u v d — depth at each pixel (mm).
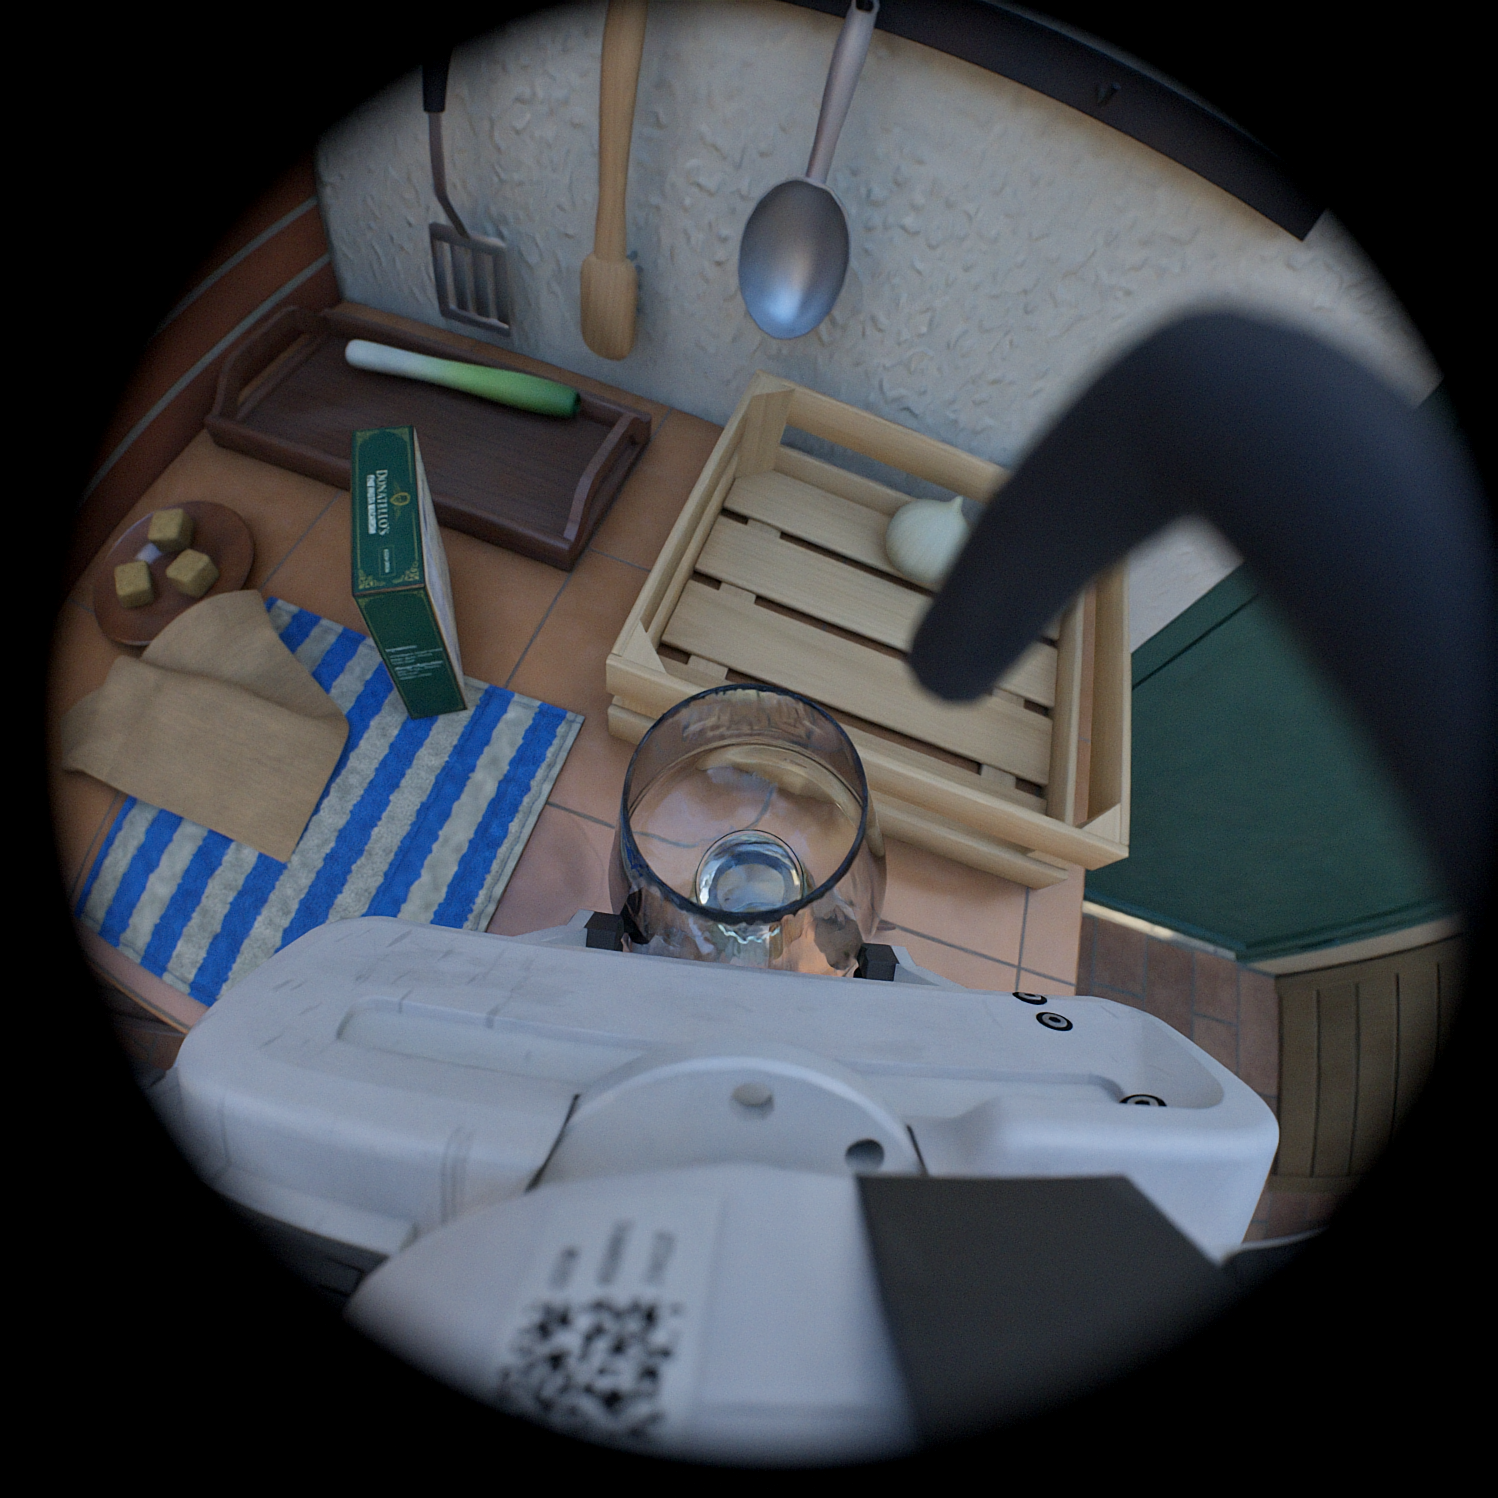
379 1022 107
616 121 367
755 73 369
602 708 460
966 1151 87
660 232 480
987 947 448
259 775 362
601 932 181
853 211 433
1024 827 394
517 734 433
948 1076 117
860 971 200
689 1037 117
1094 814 430
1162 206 370
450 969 126
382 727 413
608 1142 88
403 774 404
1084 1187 51
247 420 489
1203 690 771
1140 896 1353
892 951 195
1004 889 470
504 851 398
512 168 457
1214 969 1469
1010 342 483
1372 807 858
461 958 132
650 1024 119
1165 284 411
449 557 484
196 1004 320
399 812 393
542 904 394
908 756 486
